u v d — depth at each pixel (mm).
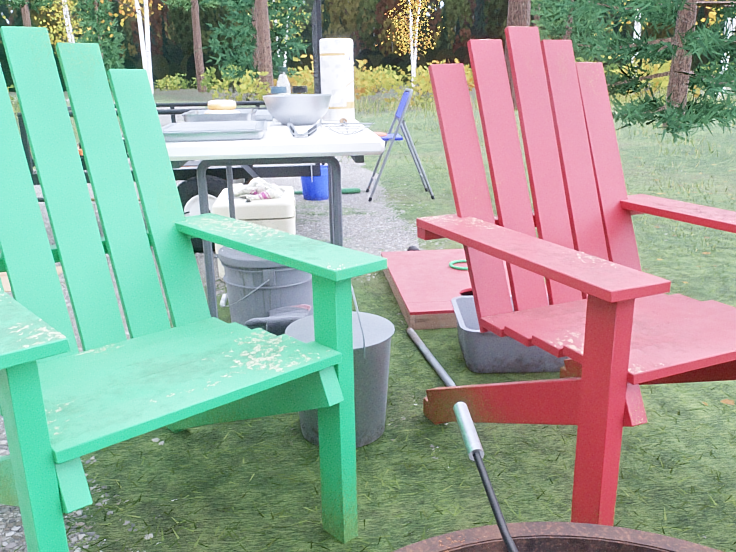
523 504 1491
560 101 1708
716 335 1298
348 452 1329
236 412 1525
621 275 1109
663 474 1592
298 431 1814
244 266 2059
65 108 1448
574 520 1271
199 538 1394
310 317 1818
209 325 1537
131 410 1043
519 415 1463
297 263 1242
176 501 1522
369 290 2998
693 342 1266
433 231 1515
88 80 1495
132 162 1548
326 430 1337
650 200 1749
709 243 3662
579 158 1713
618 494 1520
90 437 966
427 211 4704
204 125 1933
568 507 1478
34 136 1401
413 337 2399
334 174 1886
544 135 1671
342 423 1302
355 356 1636
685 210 1617
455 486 1560
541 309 1603
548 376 2108
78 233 1430
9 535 1418
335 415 1303
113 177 1498
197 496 1539
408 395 2008
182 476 1618
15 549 1375
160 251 1545
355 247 3749
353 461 1343
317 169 3783
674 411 1886
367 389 1684
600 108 1774
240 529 1424
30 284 1361
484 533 1020
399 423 1847
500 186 1616
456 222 1529
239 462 1673
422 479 1589
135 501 1525
